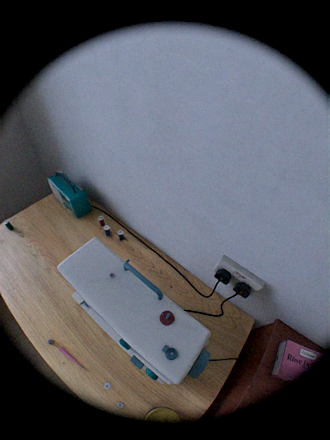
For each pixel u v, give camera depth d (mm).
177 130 398
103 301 379
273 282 492
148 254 793
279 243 405
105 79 426
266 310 591
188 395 485
